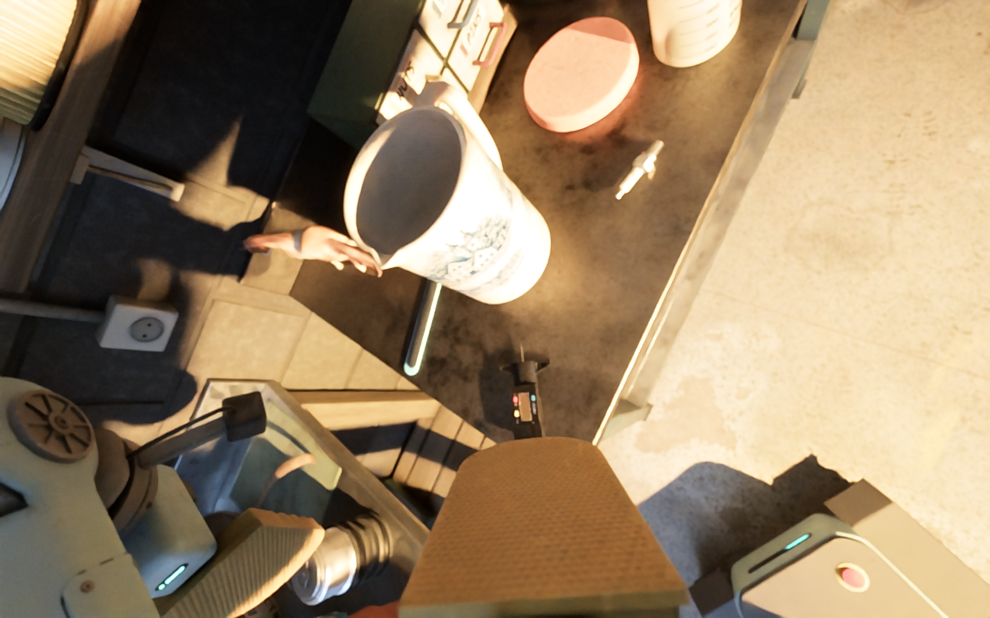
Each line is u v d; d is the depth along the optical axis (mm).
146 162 549
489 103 597
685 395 1134
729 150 408
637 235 441
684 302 988
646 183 447
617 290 440
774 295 1070
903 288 940
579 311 458
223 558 259
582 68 494
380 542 552
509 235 391
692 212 415
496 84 597
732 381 1082
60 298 531
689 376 1138
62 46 311
